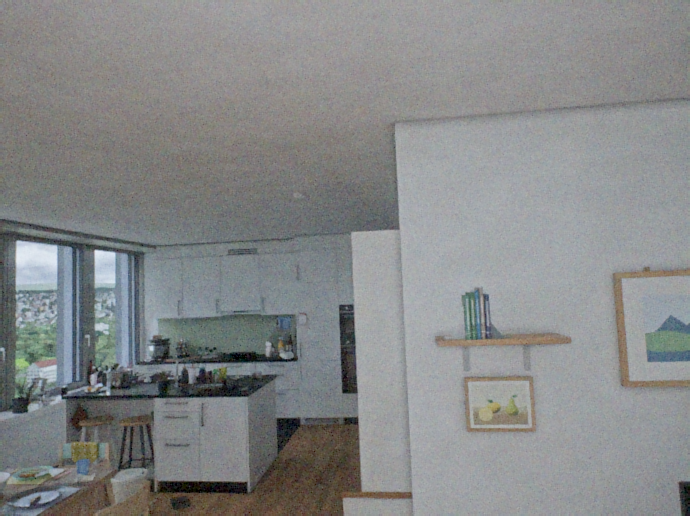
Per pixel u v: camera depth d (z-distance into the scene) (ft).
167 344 23.784
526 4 4.548
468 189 7.443
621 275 6.997
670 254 7.012
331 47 5.206
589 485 6.947
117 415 16.101
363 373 8.275
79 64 5.361
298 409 21.576
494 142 7.439
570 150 7.287
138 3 4.296
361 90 6.357
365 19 4.693
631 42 5.356
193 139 8.069
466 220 7.416
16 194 11.611
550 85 6.437
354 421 21.388
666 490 6.815
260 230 19.927
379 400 8.210
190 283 23.649
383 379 8.225
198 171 10.144
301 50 5.245
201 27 4.719
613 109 7.246
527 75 6.099
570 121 7.315
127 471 13.566
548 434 7.063
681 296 6.893
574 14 4.750
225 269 23.472
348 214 16.654
